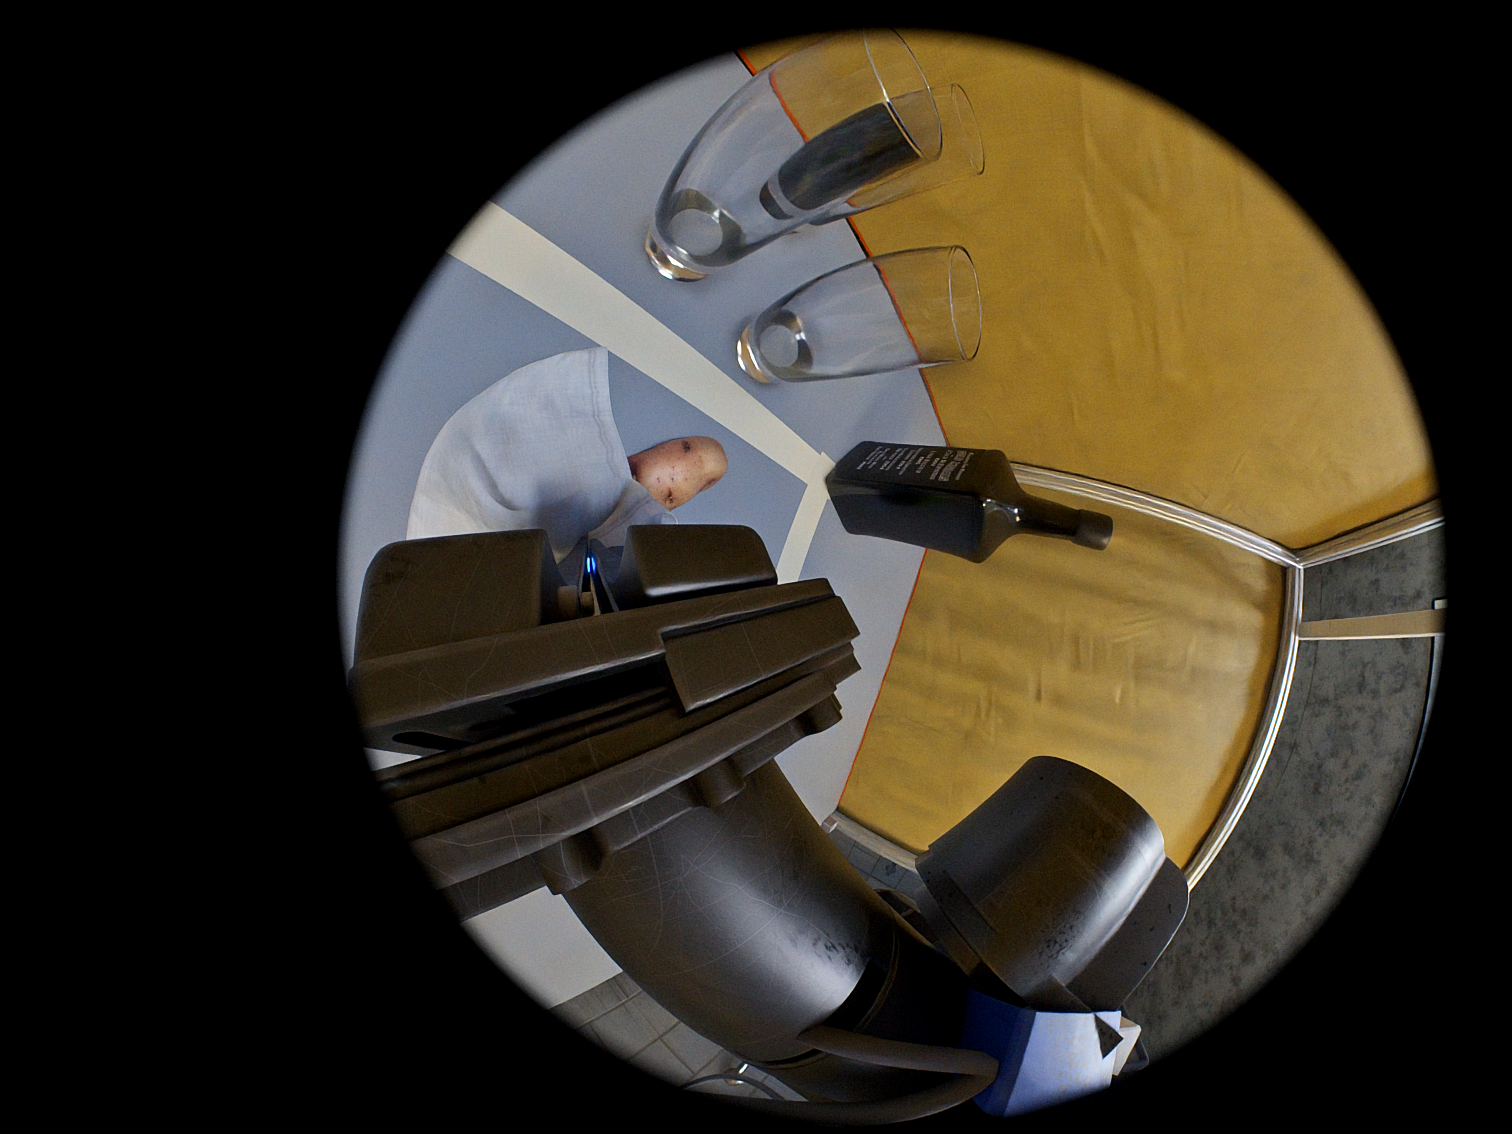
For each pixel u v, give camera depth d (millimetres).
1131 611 403
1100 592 436
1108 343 188
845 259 162
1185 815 254
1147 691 362
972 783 459
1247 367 98
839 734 452
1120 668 395
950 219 123
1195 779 271
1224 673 295
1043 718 438
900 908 87
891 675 570
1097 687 407
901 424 356
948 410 432
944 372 344
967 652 519
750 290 117
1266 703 227
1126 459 348
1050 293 167
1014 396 344
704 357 118
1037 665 460
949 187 90
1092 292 144
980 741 475
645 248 51
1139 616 395
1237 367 107
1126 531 430
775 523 222
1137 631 394
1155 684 358
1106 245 93
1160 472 326
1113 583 429
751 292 118
